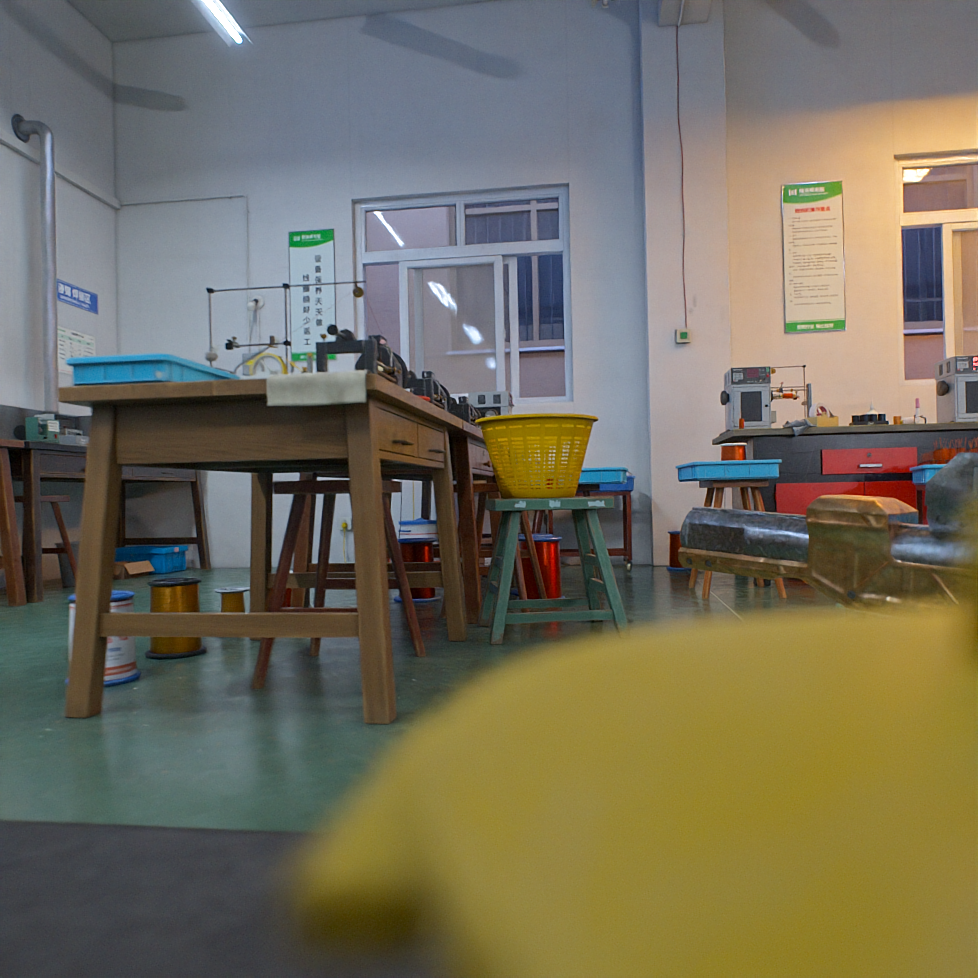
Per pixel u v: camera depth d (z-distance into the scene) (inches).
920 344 259.40
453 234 287.33
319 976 30.86
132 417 71.36
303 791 50.95
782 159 201.74
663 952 3.03
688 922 3.18
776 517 93.89
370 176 216.96
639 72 206.82
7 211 185.61
